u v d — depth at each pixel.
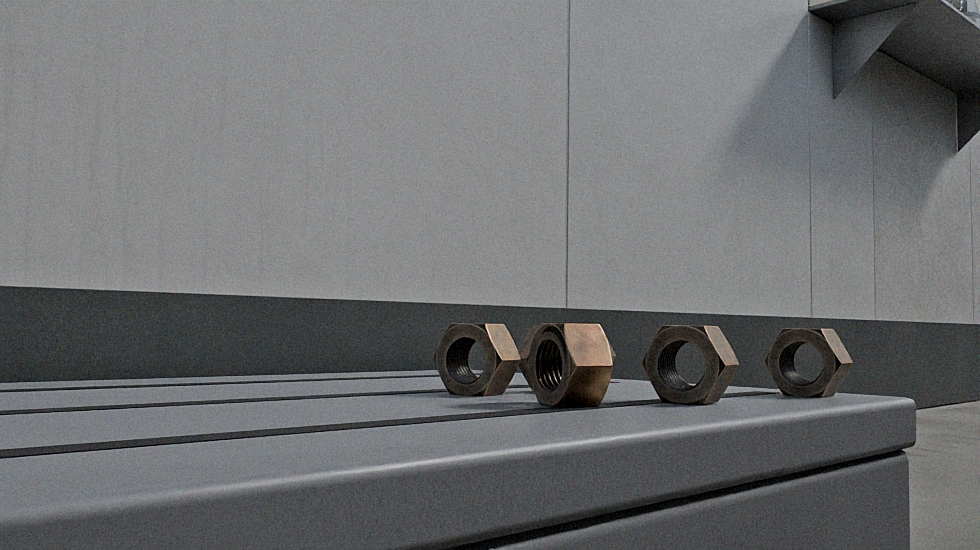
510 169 1.355
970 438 1.786
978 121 2.708
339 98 1.140
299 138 1.096
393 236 1.192
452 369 0.764
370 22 1.179
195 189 0.998
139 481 0.322
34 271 0.877
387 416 0.568
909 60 2.448
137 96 0.956
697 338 0.689
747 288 1.833
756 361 1.842
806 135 2.044
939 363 2.569
